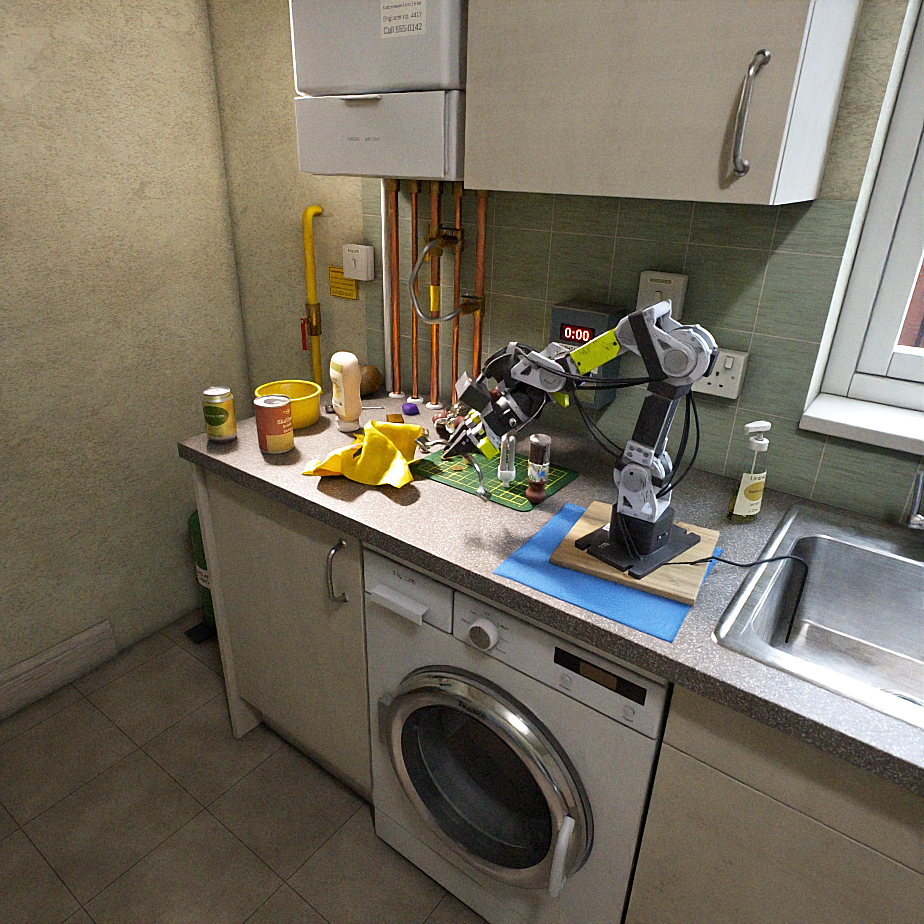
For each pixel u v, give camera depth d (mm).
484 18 1050
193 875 1509
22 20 1527
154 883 1491
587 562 1045
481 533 1146
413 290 1476
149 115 1806
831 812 843
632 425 1468
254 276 2105
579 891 1194
